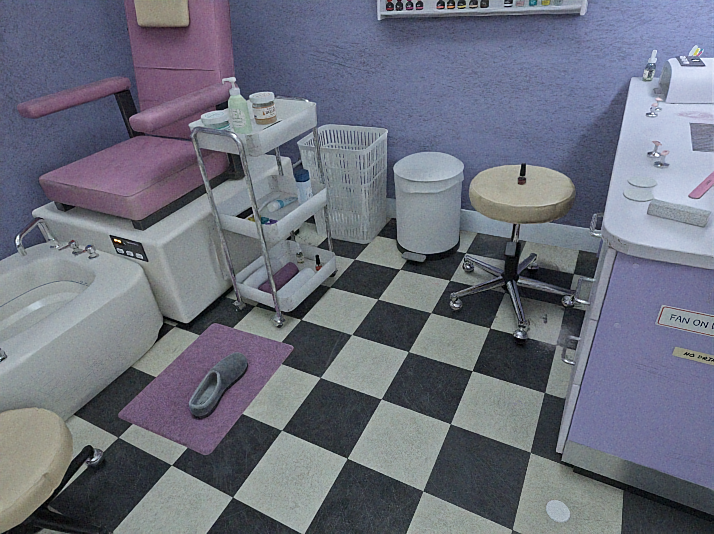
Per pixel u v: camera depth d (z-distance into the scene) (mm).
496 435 1406
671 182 1025
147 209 1734
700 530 1152
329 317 1914
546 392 1522
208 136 1535
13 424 1169
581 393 1111
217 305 2039
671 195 978
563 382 1550
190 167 1878
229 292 2105
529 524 1191
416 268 2151
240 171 2078
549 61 1834
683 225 881
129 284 1676
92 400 1648
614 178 1063
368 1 2029
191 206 1906
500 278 1844
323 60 2273
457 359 1669
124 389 1678
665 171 1071
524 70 1891
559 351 1663
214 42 1898
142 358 1802
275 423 1504
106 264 1796
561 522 1188
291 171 2306
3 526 999
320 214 2373
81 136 2308
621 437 1126
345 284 2092
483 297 1942
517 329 1705
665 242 840
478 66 1963
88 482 1387
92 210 1947
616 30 1688
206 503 1303
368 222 2294
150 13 1936
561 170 2032
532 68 1874
